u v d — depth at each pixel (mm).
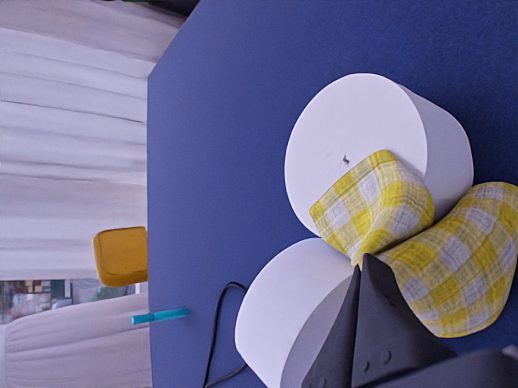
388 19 309
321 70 387
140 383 1278
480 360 62
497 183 212
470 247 175
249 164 507
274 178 453
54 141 1548
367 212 214
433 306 178
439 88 266
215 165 603
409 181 183
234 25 571
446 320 193
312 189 262
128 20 1918
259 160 485
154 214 888
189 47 744
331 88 249
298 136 279
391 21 307
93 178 1623
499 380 57
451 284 174
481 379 59
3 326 1158
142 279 1346
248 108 518
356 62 343
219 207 582
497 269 184
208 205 618
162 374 789
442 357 91
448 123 222
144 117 1899
